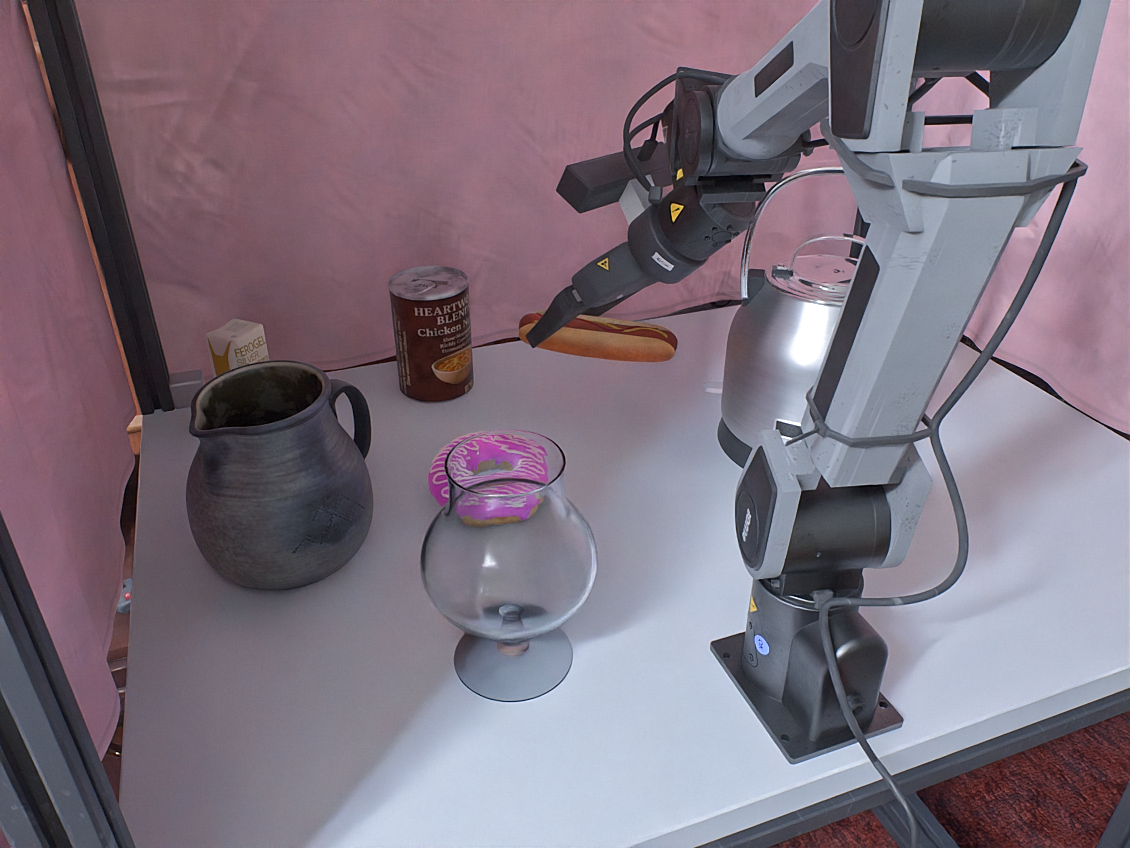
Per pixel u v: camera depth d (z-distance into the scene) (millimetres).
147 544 692
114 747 1136
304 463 600
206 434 572
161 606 633
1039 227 882
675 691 566
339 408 871
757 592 535
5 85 600
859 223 1076
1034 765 1507
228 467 589
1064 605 632
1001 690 565
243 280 876
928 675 576
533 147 903
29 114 633
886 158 329
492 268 955
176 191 813
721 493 749
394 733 538
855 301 394
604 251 995
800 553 488
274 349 918
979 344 979
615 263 709
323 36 787
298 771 515
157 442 818
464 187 896
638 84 909
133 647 599
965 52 329
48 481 528
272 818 489
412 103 849
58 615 479
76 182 815
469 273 943
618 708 554
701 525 711
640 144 941
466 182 895
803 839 1392
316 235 867
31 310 541
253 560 603
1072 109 335
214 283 866
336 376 927
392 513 726
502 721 546
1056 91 335
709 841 502
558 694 564
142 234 815
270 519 592
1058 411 863
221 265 861
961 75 375
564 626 615
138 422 939
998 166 330
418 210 902
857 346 395
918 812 1184
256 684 571
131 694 564
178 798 500
